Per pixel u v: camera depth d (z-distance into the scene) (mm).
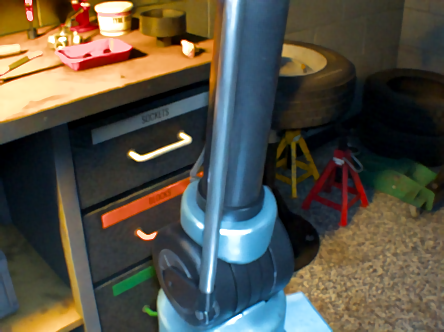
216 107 395
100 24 1366
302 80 1483
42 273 1357
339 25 2475
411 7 2815
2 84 1042
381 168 2278
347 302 1713
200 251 568
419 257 1915
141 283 1309
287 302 872
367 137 2635
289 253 619
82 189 1077
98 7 1344
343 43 2553
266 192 606
